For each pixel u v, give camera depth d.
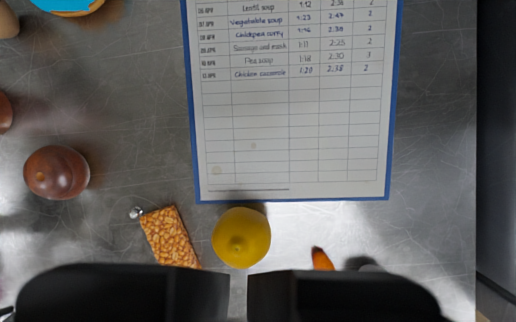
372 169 0.267
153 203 0.291
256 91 0.257
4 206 0.300
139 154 0.280
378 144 0.262
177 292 0.054
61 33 0.260
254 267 0.300
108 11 0.254
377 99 0.253
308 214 0.285
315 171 0.270
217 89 0.259
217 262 0.301
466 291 0.294
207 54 0.253
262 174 0.273
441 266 0.289
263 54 0.250
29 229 0.304
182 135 0.274
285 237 0.291
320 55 0.248
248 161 0.271
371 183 0.270
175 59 0.260
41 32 0.261
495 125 0.264
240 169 0.273
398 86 0.255
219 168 0.274
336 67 0.250
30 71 0.269
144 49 0.259
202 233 0.295
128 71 0.264
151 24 0.255
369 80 0.250
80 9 0.234
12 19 0.240
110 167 0.285
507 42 0.240
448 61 0.249
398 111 0.260
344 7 0.239
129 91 0.268
